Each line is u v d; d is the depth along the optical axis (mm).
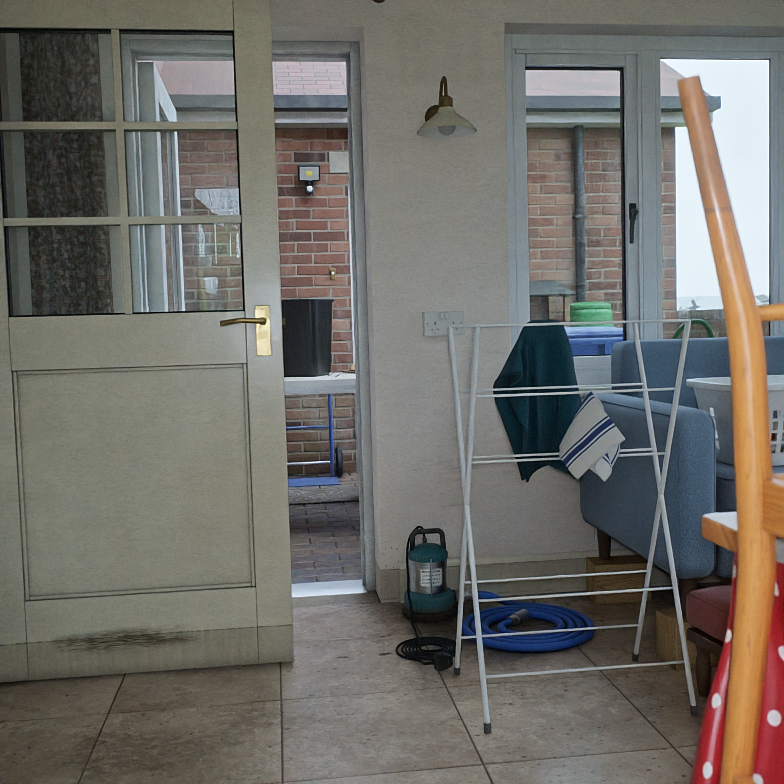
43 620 2624
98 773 2080
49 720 2374
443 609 3085
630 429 2794
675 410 2342
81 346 2589
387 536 3292
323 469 6267
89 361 2594
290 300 4565
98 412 2619
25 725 2348
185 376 2643
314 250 6164
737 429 868
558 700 2408
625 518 2857
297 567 3828
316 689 2528
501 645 2779
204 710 2409
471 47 3217
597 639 2860
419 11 3186
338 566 3829
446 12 3198
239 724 2317
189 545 2675
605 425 2248
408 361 3261
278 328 2655
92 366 2596
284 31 3190
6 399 2572
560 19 3251
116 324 2597
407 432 3277
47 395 2598
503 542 3348
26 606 2616
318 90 6038
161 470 2651
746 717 876
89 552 2641
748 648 872
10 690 2583
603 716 2303
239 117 2603
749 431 859
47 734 2291
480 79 3228
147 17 2554
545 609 3112
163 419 2643
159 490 2654
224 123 2601
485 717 2233
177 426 2649
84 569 2642
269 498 2683
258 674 2650
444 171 3233
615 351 3243
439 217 3241
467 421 3302
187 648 2681
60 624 2631
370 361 3357
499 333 3296
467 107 3229
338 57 3360
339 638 2938
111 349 2600
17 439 2587
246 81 2599
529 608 3111
